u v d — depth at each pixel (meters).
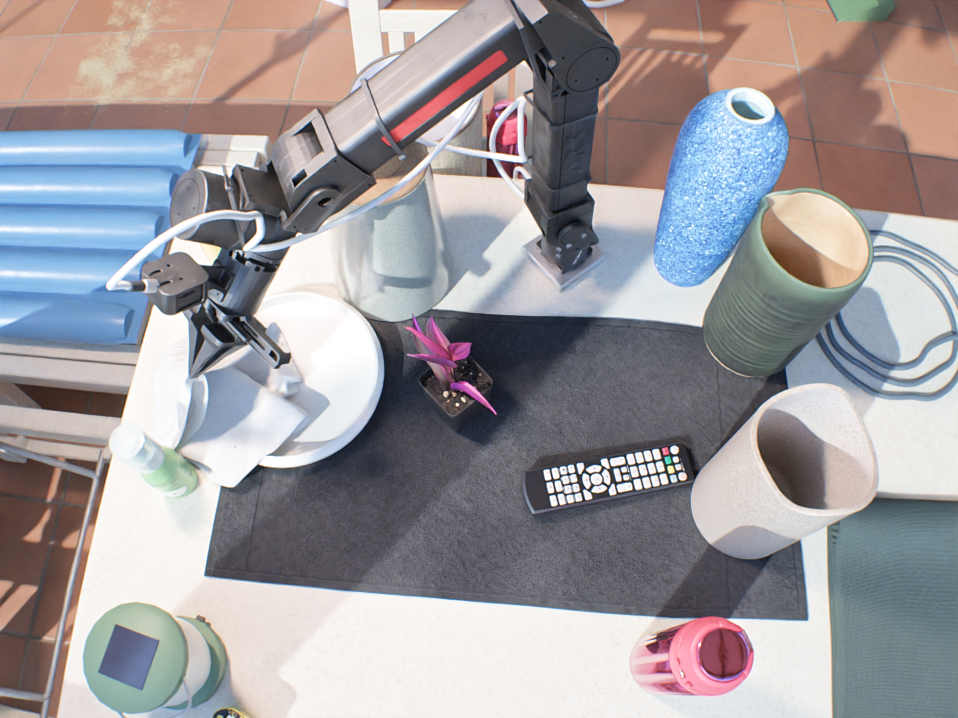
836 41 2.178
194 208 0.591
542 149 0.741
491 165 1.241
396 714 0.737
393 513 0.825
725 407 0.879
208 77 2.088
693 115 0.730
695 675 0.550
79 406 1.645
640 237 0.987
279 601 0.785
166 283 0.604
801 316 0.731
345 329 0.916
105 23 2.211
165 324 0.929
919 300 0.949
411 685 0.750
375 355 0.876
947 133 2.024
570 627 0.776
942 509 0.809
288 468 0.846
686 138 0.736
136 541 0.810
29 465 1.582
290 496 0.832
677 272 0.911
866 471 0.650
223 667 0.742
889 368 0.900
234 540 0.809
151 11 2.227
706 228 0.801
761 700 0.740
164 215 1.421
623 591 0.788
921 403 0.885
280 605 0.783
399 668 0.757
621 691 0.747
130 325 1.316
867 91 2.085
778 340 0.789
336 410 0.873
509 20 0.547
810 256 0.821
